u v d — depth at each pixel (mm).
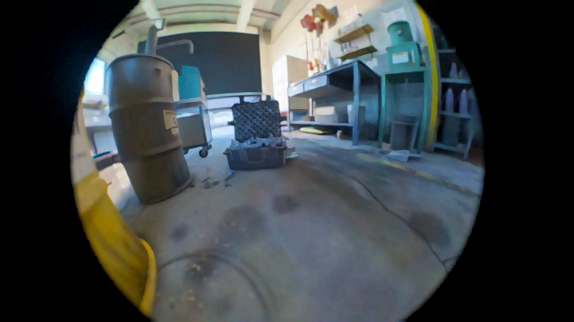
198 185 541
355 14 877
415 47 411
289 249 238
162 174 396
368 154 836
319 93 1734
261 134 980
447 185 272
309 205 386
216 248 234
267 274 181
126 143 267
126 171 296
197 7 1388
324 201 396
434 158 588
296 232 285
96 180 78
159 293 89
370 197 372
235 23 2423
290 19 2048
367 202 350
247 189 507
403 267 120
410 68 539
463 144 955
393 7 430
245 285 156
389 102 1057
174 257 183
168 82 385
